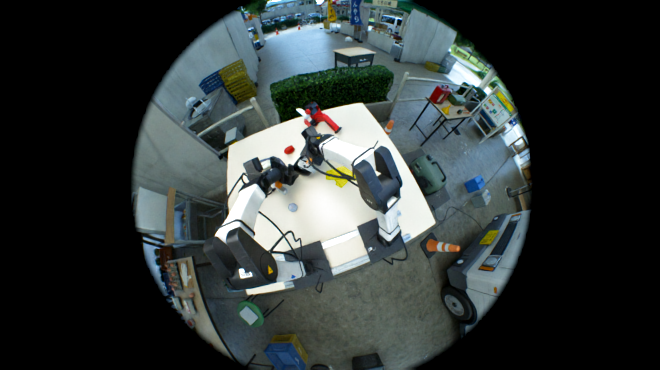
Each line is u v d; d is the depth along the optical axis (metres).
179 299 0.445
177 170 0.847
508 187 1.415
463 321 0.569
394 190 0.262
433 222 0.580
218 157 0.997
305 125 0.816
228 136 0.957
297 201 0.639
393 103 1.652
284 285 0.496
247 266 0.155
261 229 0.590
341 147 0.309
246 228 0.202
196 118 0.982
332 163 0.709
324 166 0.703
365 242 0.532
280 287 0.492
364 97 1.448
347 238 0.546
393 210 0.303
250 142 0.786
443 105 1.183
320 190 0.657
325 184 0.667
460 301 0.668
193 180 1.103
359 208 0.621
